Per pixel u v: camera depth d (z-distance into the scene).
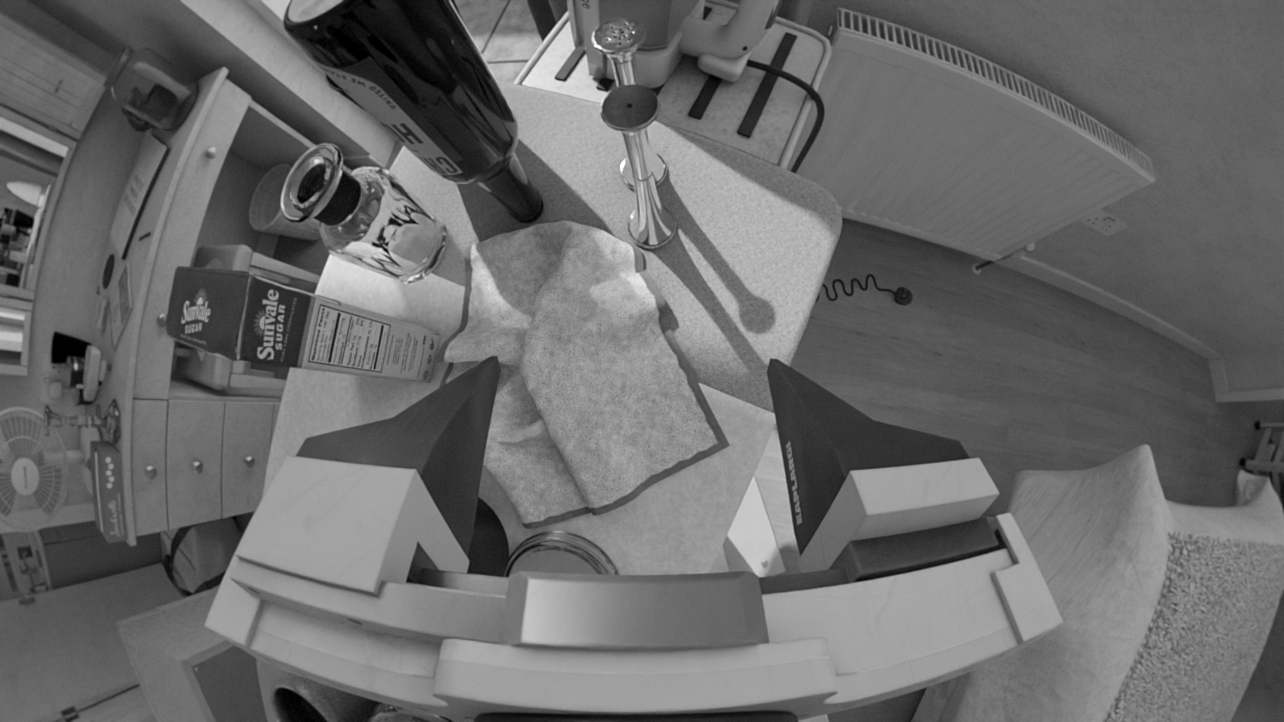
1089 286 1.029
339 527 0.066
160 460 0.627
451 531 0.095
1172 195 0.476
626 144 0.188
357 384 0.308
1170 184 0.455
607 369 0.277
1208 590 0.391
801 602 0.072
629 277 0.286
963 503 0.078
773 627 0.069
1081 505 0.687
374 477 0.077
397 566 0.068
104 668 0.470
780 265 0.295
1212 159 0.316
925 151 0.678
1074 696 0.460
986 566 0.074
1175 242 0.595
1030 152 0.546
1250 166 0.242
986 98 0.479
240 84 0.706
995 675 0.674
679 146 0.306
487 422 0.126
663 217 0.277
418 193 0.318
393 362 0.252
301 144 0.973
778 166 0.303
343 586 0.058
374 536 0.066
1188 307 0.807
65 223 0.401
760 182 0.300
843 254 1.190
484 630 0.058
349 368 0.209
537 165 0.312
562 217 0.307
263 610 0.058
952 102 0.522
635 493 0.280
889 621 0.068
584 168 0.309
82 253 0.488
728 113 0.337
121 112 0.477
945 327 1.155
